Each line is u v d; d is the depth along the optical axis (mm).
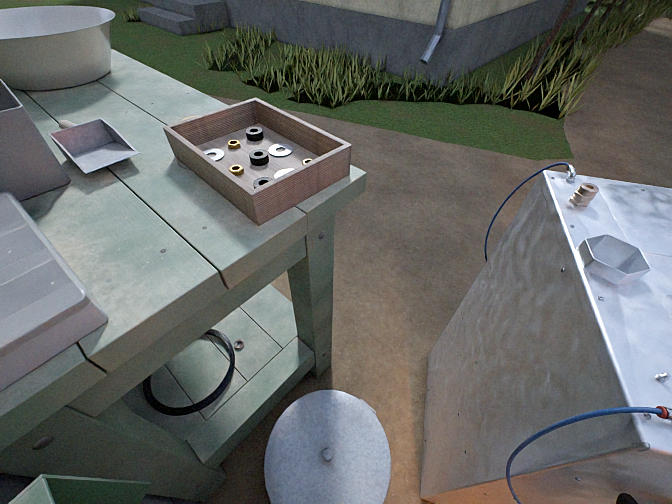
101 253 379
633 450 265
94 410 382
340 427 700
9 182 421
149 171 504
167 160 528
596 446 302
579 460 320
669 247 412
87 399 364
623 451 273
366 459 659
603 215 457
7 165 409
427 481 834
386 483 631
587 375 334
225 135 575
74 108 665
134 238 398
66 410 345
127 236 400
